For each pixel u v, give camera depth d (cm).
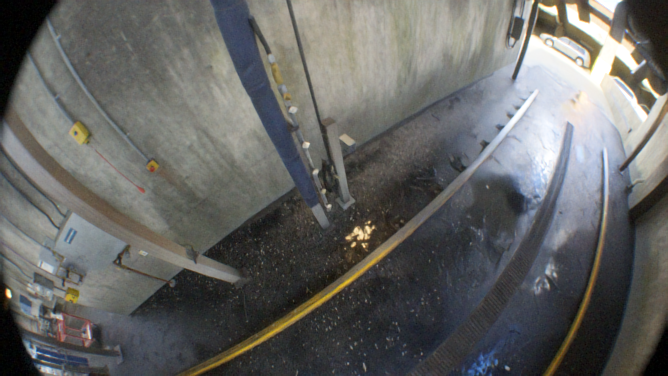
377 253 163.8
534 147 212.4
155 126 89.2
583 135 213.8
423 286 153.3
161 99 81.7
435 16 149.9
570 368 63.0
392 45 157.6
